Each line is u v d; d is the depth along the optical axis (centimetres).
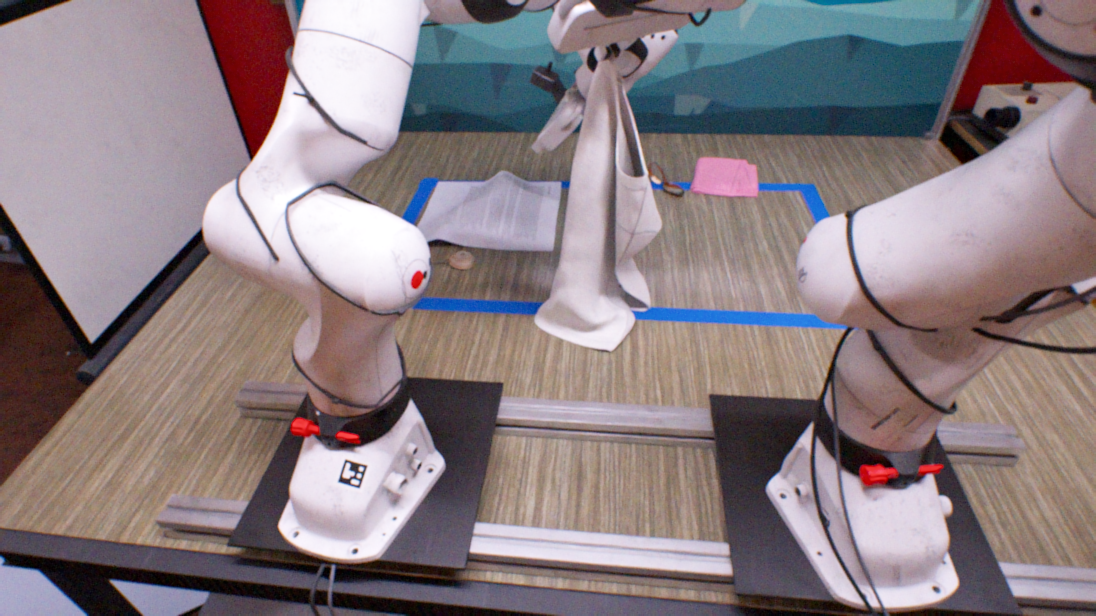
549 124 107.0
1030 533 73.6
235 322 113.0
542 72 109.0
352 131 55.7
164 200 154.0
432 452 80.3
